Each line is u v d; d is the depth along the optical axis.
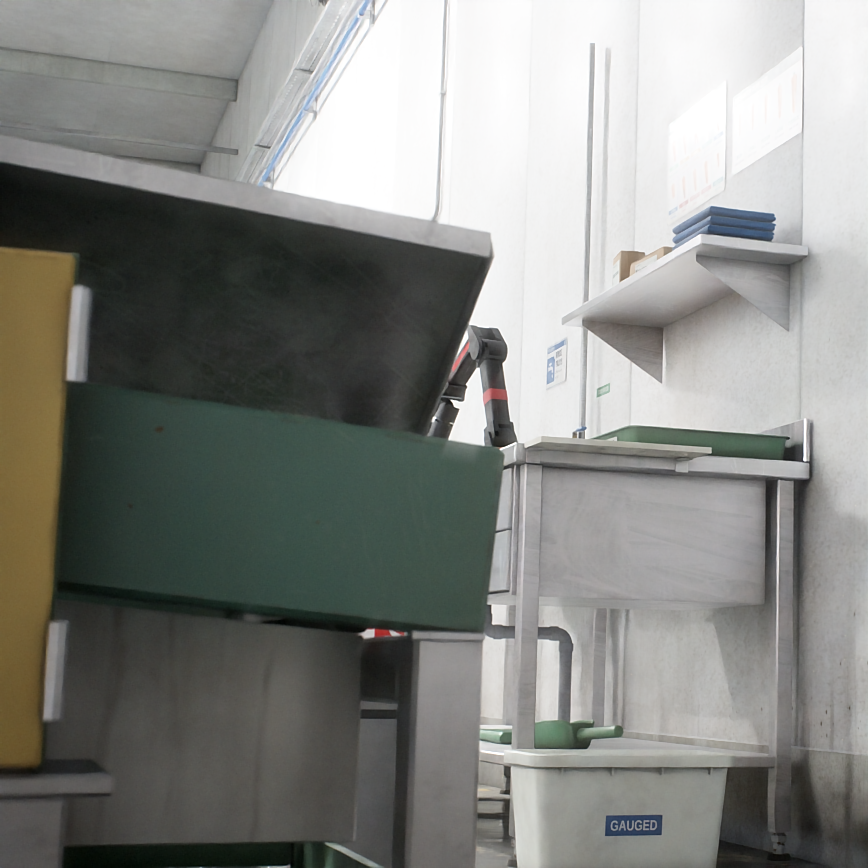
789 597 3.970
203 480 0.956
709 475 3.955
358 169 9.579
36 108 16.101
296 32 12.131
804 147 4.173
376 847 2.601
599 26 5.731
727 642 4.398
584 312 4.772
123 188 0.974
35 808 0.776
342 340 1.095
